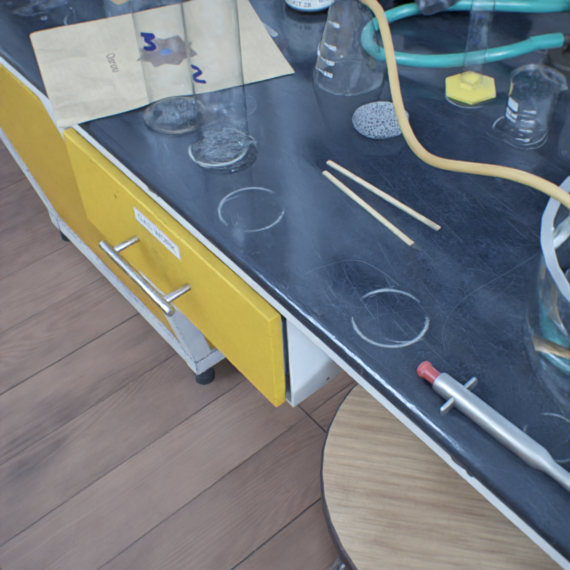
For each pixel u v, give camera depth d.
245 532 1.453
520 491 0.602
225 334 0.932
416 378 0.673
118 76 1.001
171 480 1.529
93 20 1.098
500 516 0.750
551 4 0.967
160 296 0.934
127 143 0.910
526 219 0.799
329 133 0.908
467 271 0.754
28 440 1.604
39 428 1.622
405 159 0.871
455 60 0.946
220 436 1.590
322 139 0.901
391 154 0.878
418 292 0.739
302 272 0.762
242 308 0.850
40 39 1.064
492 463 0.618
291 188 0.846
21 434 1.614
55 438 1.604
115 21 1.090
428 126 0.909
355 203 0.826
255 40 1.046
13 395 1.680
